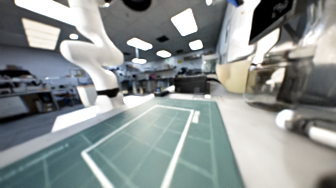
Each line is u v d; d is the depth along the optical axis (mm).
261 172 67
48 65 3559
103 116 205
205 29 3016
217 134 109
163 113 185
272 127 116
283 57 126
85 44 351
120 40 3250
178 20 2370
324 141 81
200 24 2677
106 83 416
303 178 62
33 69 3260
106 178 71
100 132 136
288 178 62
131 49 4339
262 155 80
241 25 882
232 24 1267
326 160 71
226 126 127
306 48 114
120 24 2324
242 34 841
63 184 69
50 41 2851
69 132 149
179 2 1793
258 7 383
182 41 3913
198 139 103
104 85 413
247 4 754
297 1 211
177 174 69
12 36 2413
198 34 3349
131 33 2831
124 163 82
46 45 3099
